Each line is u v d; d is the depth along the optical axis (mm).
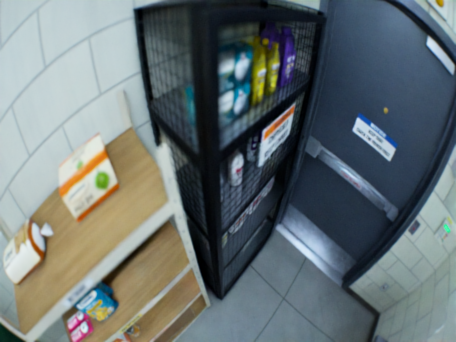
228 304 1547
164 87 794
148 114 786
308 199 1653
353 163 1157
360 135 1036
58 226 393
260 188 1055
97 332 487
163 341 1154
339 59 949
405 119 711
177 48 752
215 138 477
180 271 758
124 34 531
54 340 489
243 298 1587
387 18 562
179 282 1122
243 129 641
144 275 721
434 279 497
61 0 249
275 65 720
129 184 534
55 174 477
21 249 203
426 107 542
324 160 1294
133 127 709
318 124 1281
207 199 654
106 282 658
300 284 1651
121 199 496
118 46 535
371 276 1193
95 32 431
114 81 586
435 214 552
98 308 481
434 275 520
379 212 1078
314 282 1648
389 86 739
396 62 637
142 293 667
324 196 1490
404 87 648
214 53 352
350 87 969
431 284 514
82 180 394
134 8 493
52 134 423
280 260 1831
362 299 1352
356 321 1276
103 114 600
